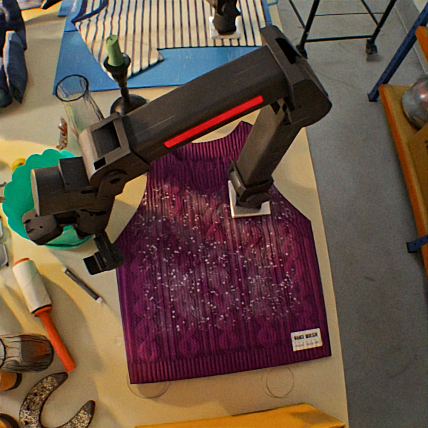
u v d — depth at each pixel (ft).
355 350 5.081
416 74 6.886
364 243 5.629
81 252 2.547
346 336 5.146
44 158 2.415
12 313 2.375
